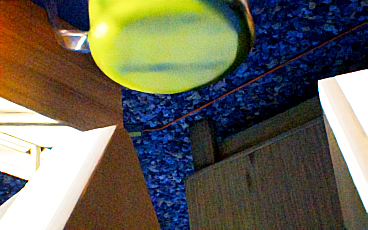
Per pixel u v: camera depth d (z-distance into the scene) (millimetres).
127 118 1969
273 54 1745
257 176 1746
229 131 2128
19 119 348
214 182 1846
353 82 56
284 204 1653
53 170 55
